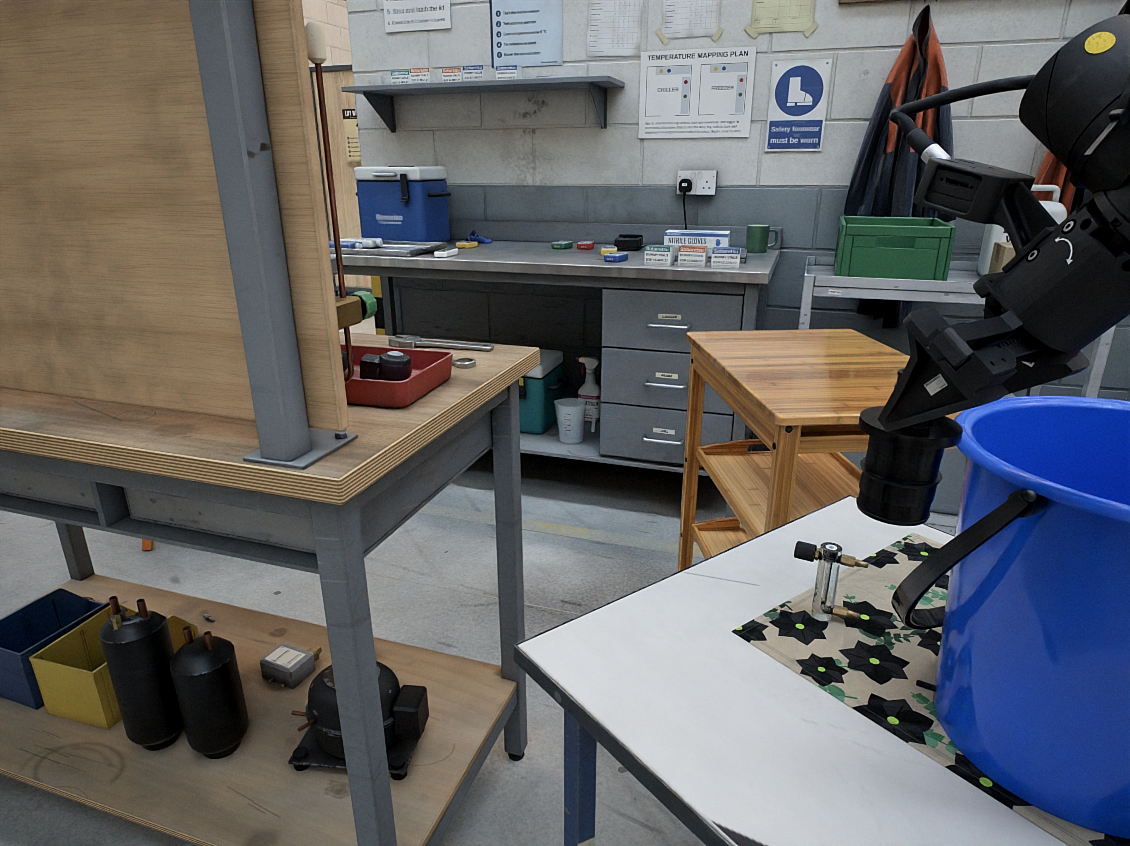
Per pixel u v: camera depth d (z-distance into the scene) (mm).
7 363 919
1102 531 462
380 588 2169
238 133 654
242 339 734
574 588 2166
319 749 1262
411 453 874
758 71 2567
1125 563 458
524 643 745
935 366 407
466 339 3309
